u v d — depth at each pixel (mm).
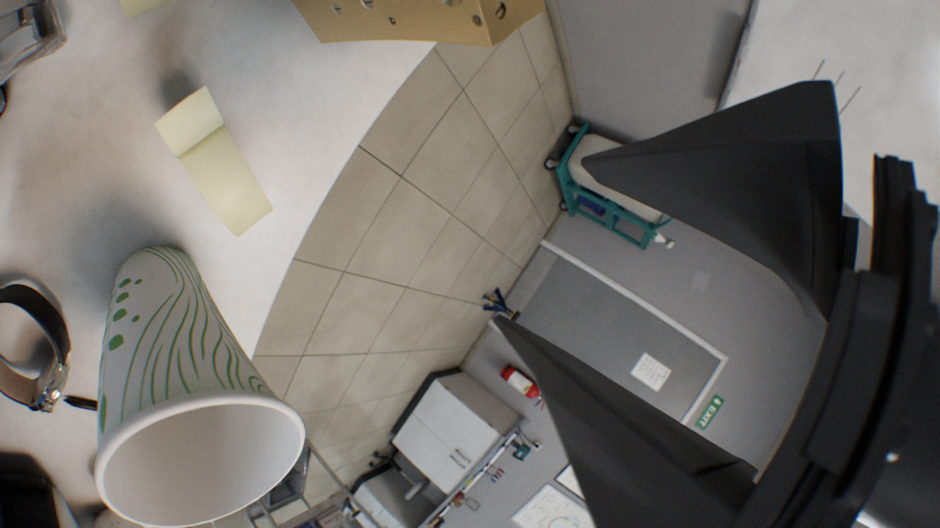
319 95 131
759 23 511
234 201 83
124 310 62
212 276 132
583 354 2620
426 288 1787
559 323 2758
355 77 140
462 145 1346
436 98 1069
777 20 440
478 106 1269
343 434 1930
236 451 94
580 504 2317
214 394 55
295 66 111
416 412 2475
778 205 51
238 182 81
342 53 125
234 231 92
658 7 786
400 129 1035
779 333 1867
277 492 1329
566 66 1541
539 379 67
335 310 1281
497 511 2604
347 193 1018
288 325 1097
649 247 2533
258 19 82
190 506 62
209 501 71
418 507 2671
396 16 73
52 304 50
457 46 976
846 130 506
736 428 1888
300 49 107
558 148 2141
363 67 139
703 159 58
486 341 3004
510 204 2036
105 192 65
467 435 2264
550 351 71
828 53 360
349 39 99
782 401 1725
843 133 529
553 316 2792
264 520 1615
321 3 82
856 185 616
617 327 2541
